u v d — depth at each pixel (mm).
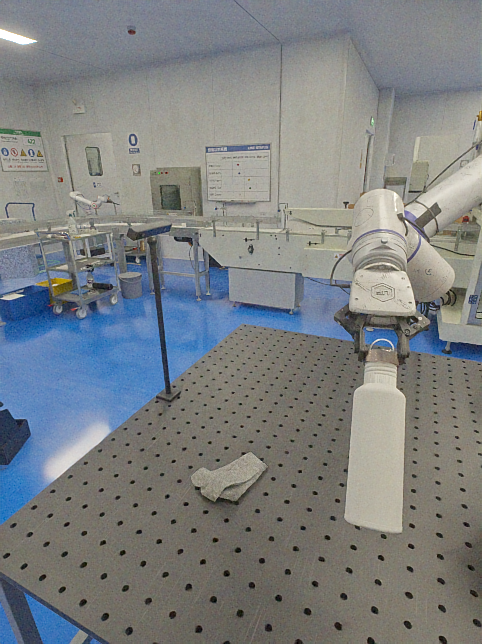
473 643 577
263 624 606
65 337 3485
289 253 3673
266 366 1410
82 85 6200
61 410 2402
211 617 617
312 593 650
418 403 1169
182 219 4125
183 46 4825
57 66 5596
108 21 3992
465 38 4736
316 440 1018
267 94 5057
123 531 769
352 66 4836
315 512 803
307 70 4715
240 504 826
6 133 6252
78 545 742
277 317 3861
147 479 899
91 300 3963
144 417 1128
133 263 6320
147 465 942
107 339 3424
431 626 599
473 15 4025
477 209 3018
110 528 776
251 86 5106
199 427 1079
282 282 3822
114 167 8093
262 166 5418
